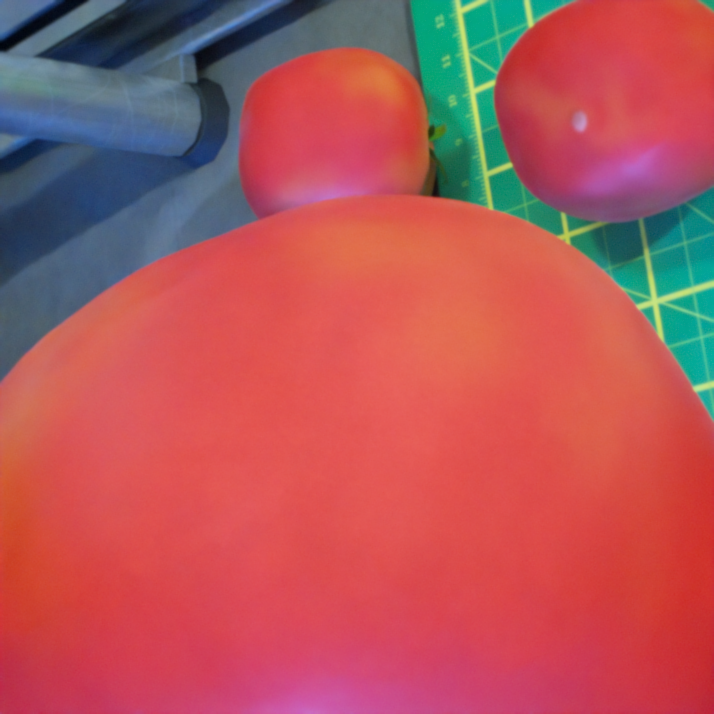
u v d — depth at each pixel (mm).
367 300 124
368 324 123
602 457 124
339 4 580
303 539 115
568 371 126
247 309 126
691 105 425
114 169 662
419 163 509
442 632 116
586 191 438
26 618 124
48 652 123
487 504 118
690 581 128
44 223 693
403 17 559
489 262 130
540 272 132
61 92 573
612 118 427
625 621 123
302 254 129
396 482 117
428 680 116
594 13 431
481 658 117
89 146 674
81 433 128
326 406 119
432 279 126
